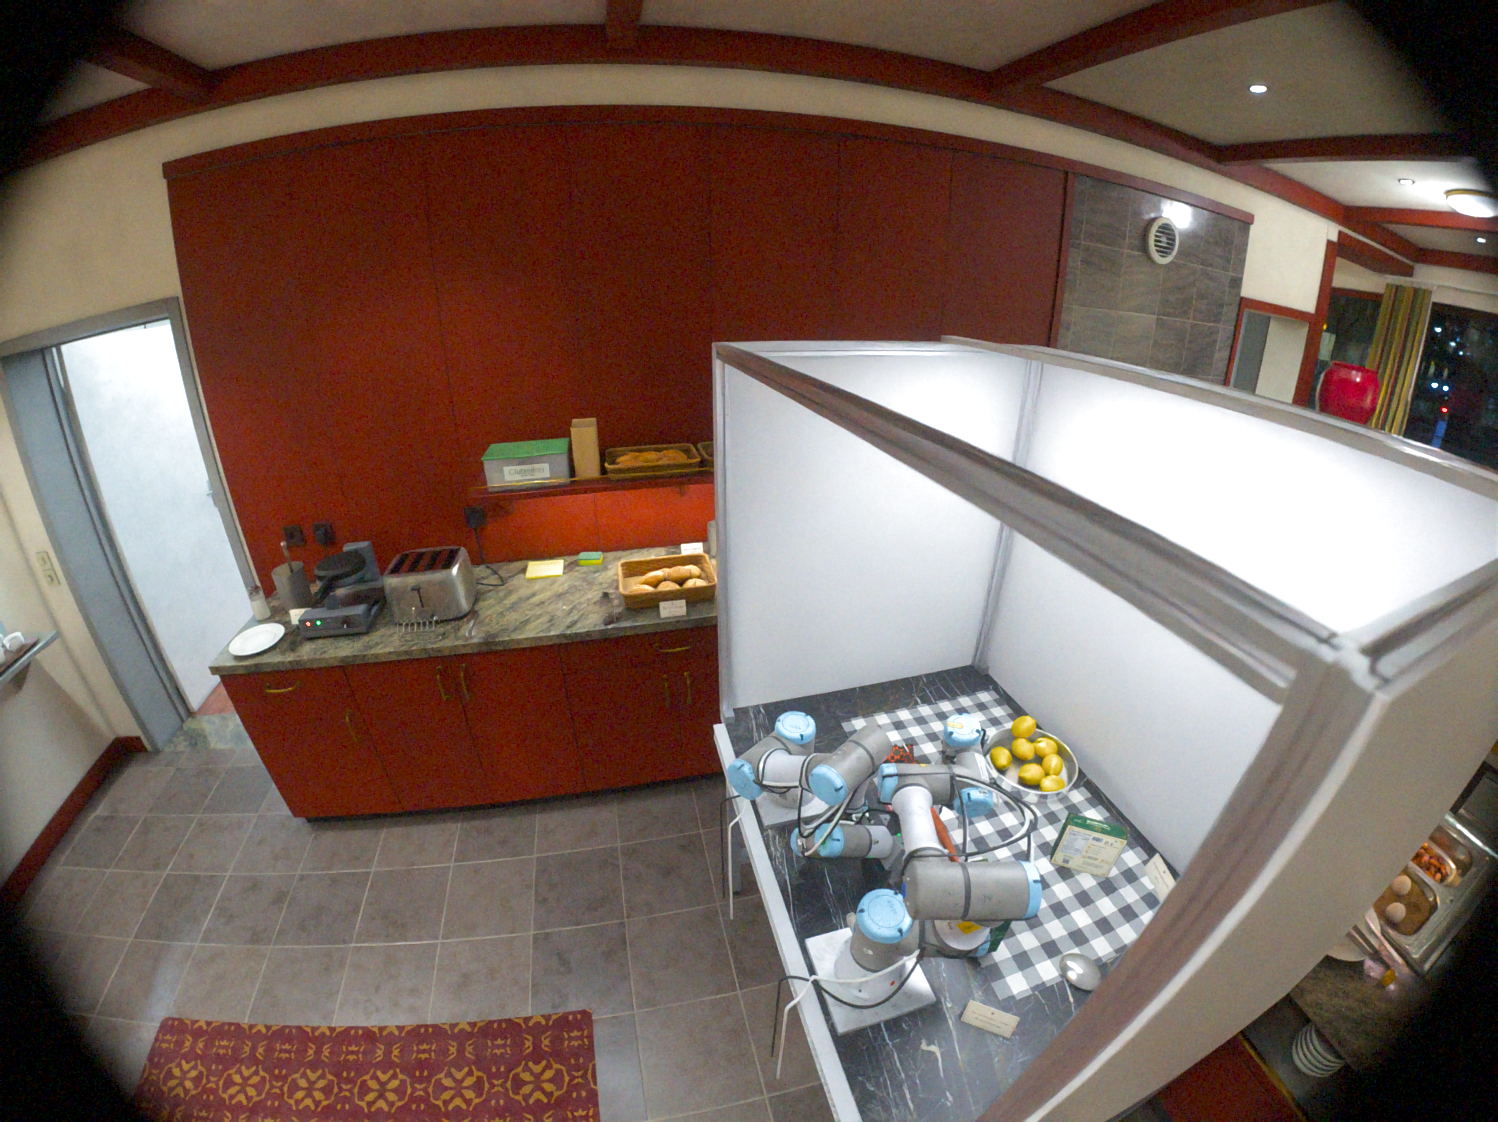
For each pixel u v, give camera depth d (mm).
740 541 1400
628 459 2194
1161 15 1147
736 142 1913
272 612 1949
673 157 1890
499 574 2250
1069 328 2537
